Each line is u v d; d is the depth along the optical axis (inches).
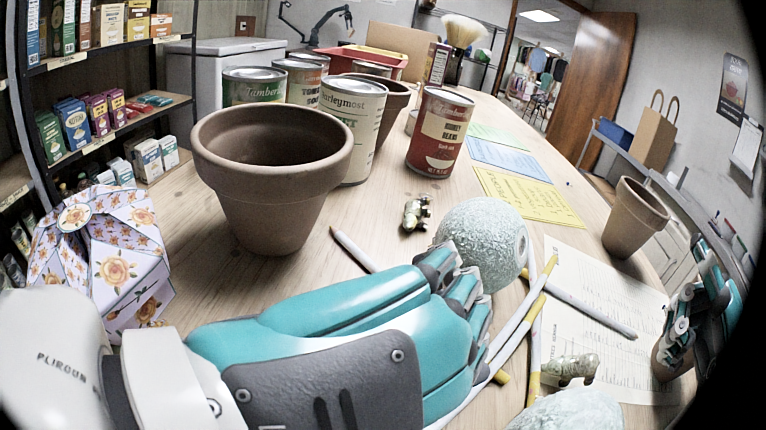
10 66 12.47
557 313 6.32
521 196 13.53
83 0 22.13
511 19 84.52
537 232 10.68
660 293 5.55
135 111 43.55
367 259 8.00
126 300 3.64
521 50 262.57
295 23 108.15
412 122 18.71
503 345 5.55
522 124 32.03
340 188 11.89
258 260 7.59
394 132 19.34
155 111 47.81
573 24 134.73
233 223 6.88
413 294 2.15
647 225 6.71
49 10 22.23
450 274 3.65
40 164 21.46
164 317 5.00
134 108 45.63
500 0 83.01
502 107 40.33
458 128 12.81
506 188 14.14
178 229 7.85
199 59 56.51
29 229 21.04
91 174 38.68
